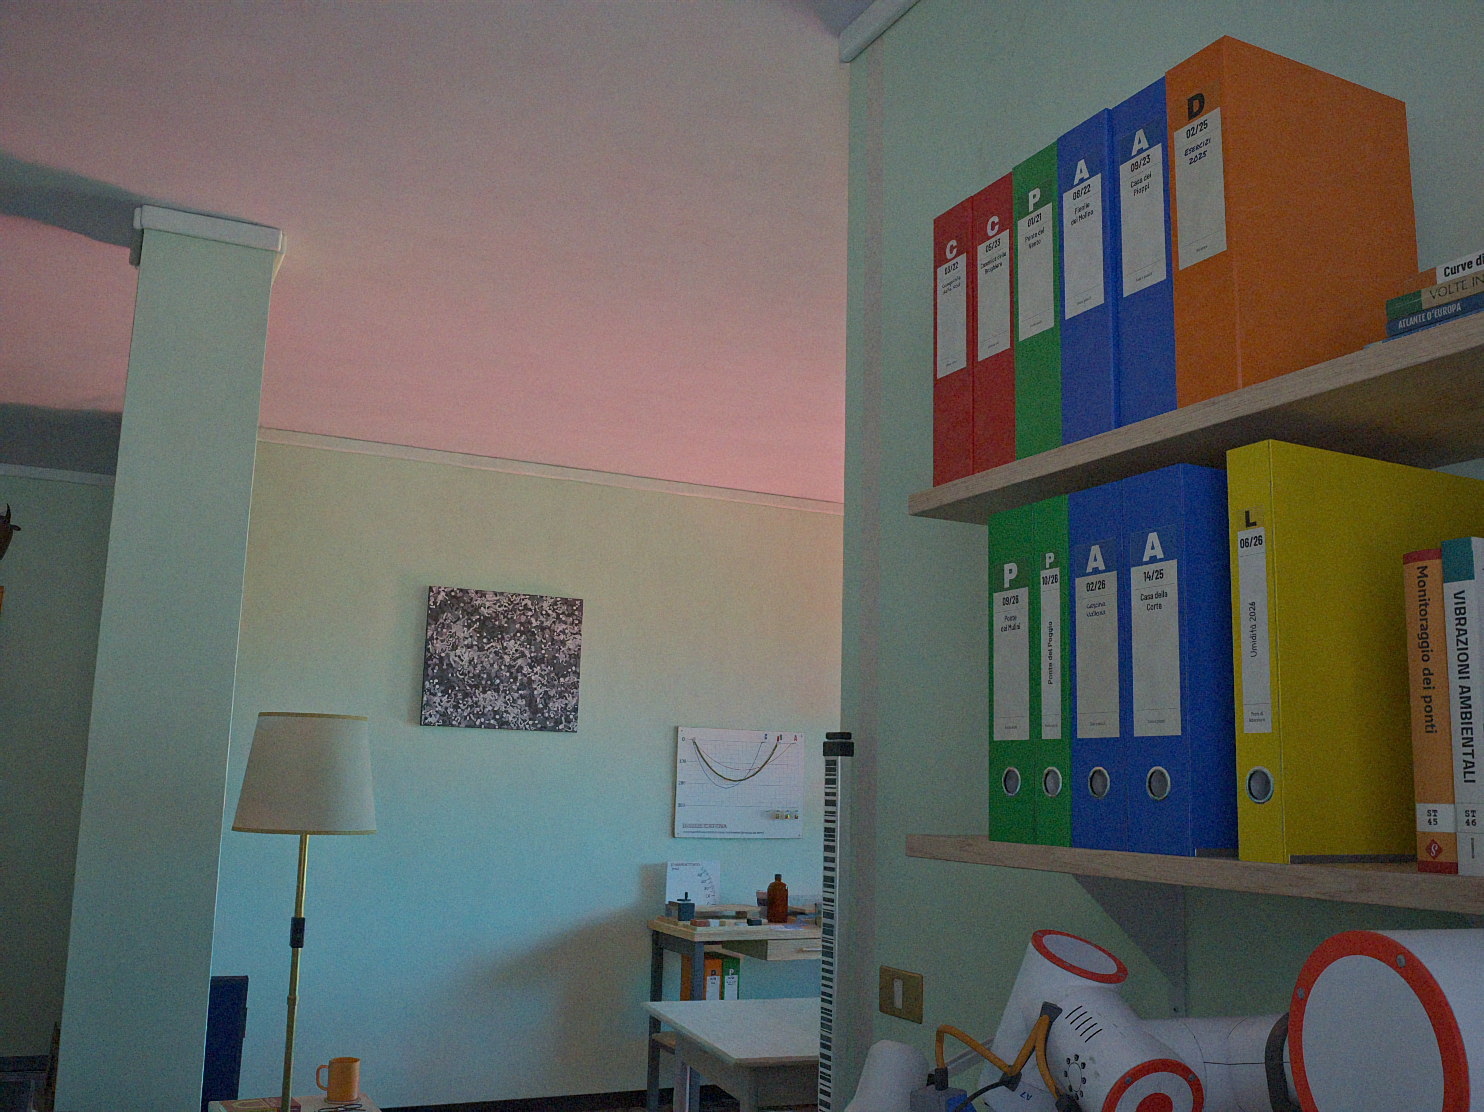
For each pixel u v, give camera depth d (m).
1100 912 1.680
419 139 2.978
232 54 2.633
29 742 6.223
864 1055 2.131
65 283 3.922
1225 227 1.214
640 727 6.099
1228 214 1.213
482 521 5.908
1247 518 1.141
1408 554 1.022
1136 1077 0.929
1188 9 1.694
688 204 3.284
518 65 2.655
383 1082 5.395
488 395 4.987
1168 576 1.218
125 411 3.283
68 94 2.801
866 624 2.259
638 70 2.663
